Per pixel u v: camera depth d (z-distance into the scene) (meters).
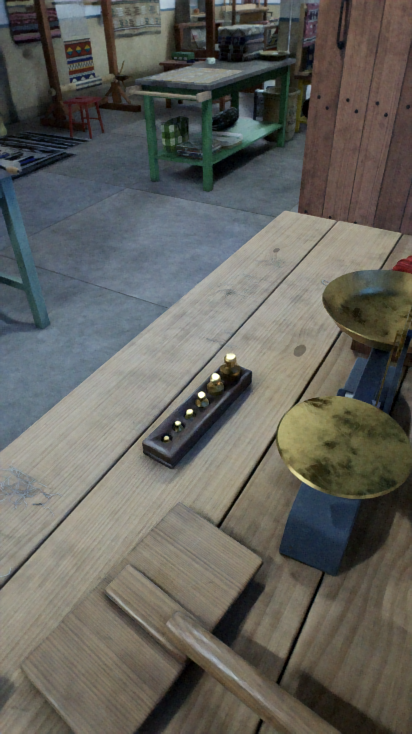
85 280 2.558
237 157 4.244
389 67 2.057
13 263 2.732
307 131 2.420
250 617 0.455
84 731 0.368
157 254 2.780
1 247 2.900
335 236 1.111
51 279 2.575
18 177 3.931
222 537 0.497
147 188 3.659
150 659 0.408
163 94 3.147
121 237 2.974
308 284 0.941
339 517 0.484
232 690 0.367
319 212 2.620
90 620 0.434
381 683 0.409
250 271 0.987
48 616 0.458
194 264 2.674
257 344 0.791
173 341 0.803
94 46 6.144
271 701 0.351
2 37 5.049
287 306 0.880
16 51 5.239
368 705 0.396
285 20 4.842
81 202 3.459
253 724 0.388
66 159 4.314
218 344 0.794
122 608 0.436
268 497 0.560
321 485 0.408
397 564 0.492
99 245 2.891
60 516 0.545
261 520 0.536
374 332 0.589
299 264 1.007
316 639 0.438
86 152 4.476
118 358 0.770
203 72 3.493
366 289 0.644
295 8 4.736
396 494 0.559
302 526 0.486
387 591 0.471
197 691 0.407
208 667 0.380
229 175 3.860
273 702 0.350
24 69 5.395
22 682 0.414
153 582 0.461
